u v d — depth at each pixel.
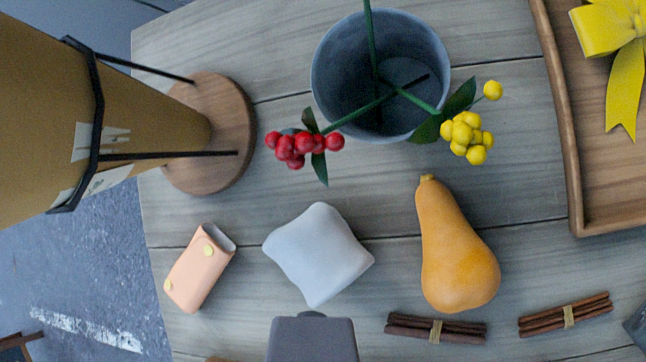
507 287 0.323
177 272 0.414
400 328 0.340
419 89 0.340
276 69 0.390
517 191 0.318
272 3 0.389
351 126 0.287
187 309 0.415
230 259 0.422
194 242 0.402
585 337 0.294
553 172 0.305
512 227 0.321
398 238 0.359
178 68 0.435
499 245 0.325
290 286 0.398
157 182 0.453
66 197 0.224
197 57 0.424
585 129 0.287
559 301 0.305
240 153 0.393
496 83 0.195
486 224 0.329
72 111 0.194
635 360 0.270
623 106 0.269
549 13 0.289
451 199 0.315
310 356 0.119
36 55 0.167
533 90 0.307
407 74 0.342
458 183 0.336
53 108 0.178
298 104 0.384
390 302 0.363
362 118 0.336
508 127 0.318
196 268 0.404
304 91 0.383
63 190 0.211
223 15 0.410
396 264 0.359
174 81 0.437
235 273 0.421
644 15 0.236
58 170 0.194
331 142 0.224
